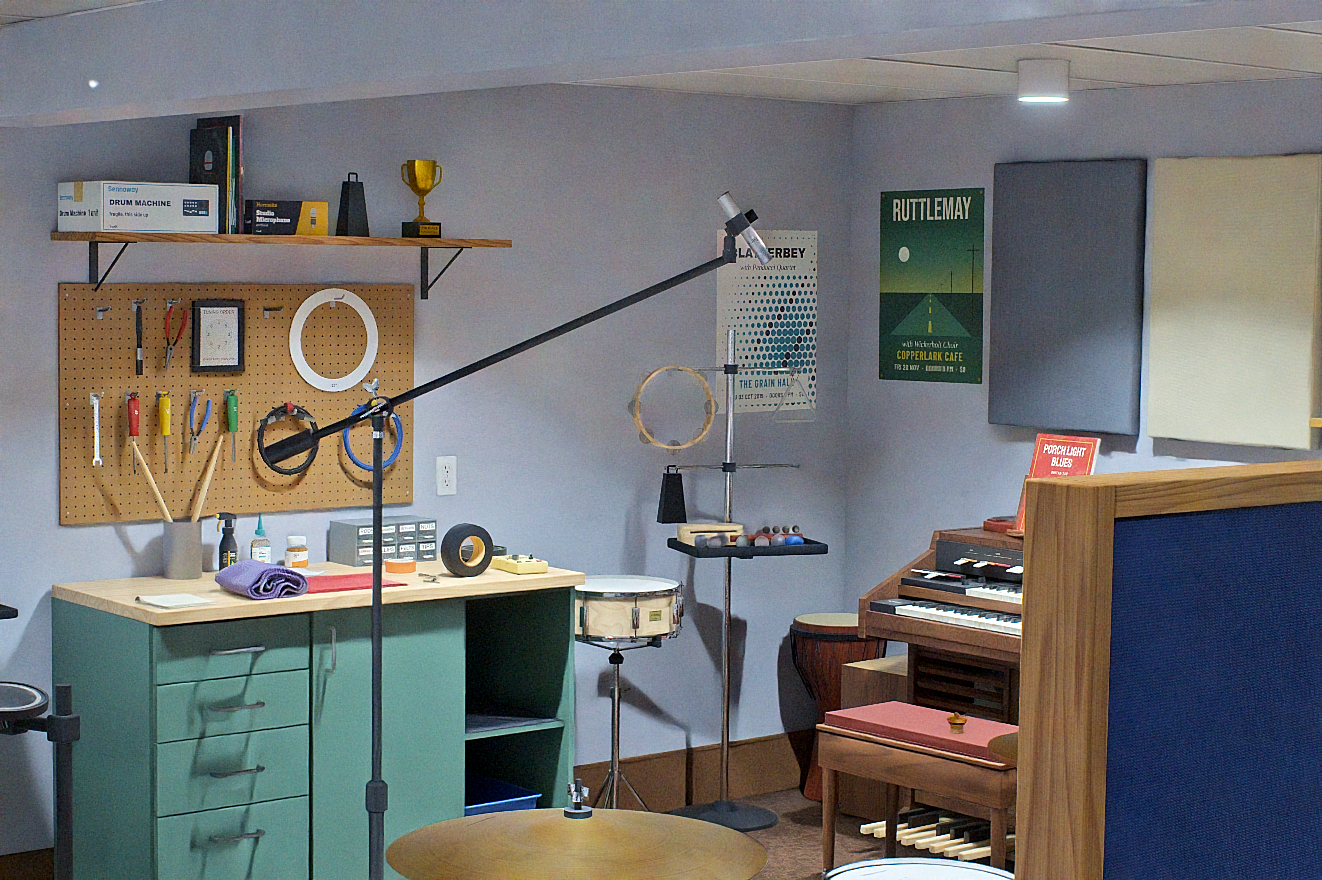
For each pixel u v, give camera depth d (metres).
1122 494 2.229
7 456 5.903
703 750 7.445
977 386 7.307
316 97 4.628
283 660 5.792
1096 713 2.229
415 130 6.612
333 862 5.925
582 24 3.711
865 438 7.701
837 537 7.775
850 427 7.754
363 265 6.534
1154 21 2.979
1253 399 6.441
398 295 6.600
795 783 7.716
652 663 7.303
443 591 6.053
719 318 7.378
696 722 7.436
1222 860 2.369
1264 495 2.360
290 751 5.822
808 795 7.559
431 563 6.503
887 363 7.608
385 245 6.274
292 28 4.397
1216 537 2.326
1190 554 2.304
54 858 6.036
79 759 5.897
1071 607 2.231
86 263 6.004
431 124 6.645
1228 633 2.349
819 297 7.648
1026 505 2.273
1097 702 2.228
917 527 7.532
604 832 3.072
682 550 6.972
